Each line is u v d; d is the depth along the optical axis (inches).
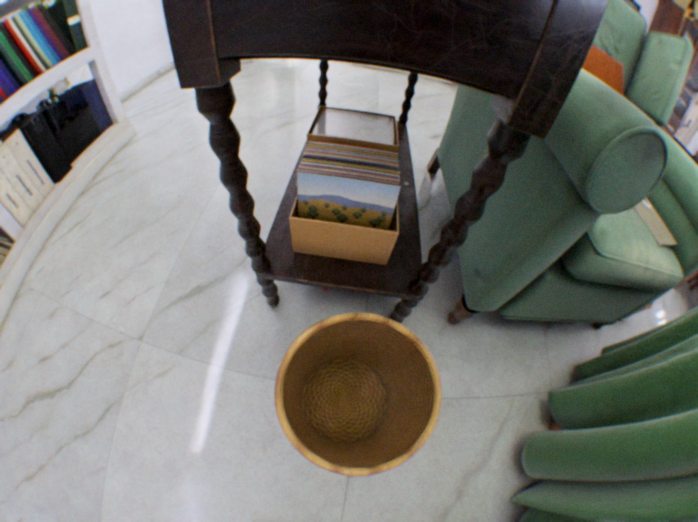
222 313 25.72
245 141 44.40
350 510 15.60
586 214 10.73
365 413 20.88
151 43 62.01
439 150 34.61
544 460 13.46
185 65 7.46
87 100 32.00
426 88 69.12
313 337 15.99
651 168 6.62
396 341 16.84
